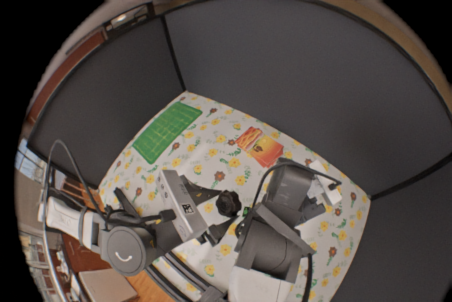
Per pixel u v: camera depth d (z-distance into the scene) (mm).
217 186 595
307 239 523
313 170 162
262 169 624
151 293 1096
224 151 653
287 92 469
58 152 216
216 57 467
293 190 154
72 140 287
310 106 459
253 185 599
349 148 482
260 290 107
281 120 626
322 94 381
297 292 447
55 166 211
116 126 533
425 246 123
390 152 326
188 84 749
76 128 284
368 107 287
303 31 210
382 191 481
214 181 603
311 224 544
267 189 198
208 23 290
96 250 117
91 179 508
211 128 702
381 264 292
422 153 189
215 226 177
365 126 350
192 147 661
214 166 626
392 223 342
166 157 644
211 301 398
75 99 195
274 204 167
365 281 316
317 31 186
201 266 485
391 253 272
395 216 339
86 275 548
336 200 212
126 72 375
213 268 484
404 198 316
